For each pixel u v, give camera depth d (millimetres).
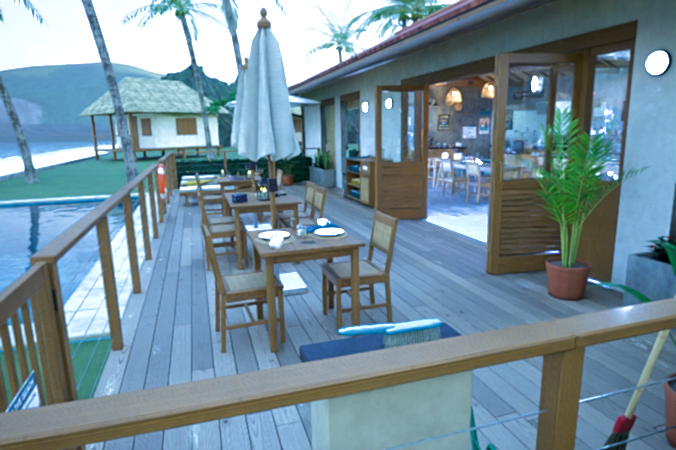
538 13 4994
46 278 1894
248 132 4168
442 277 4824
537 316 3775
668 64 3647
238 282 3402
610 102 12722
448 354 1013
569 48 4616
